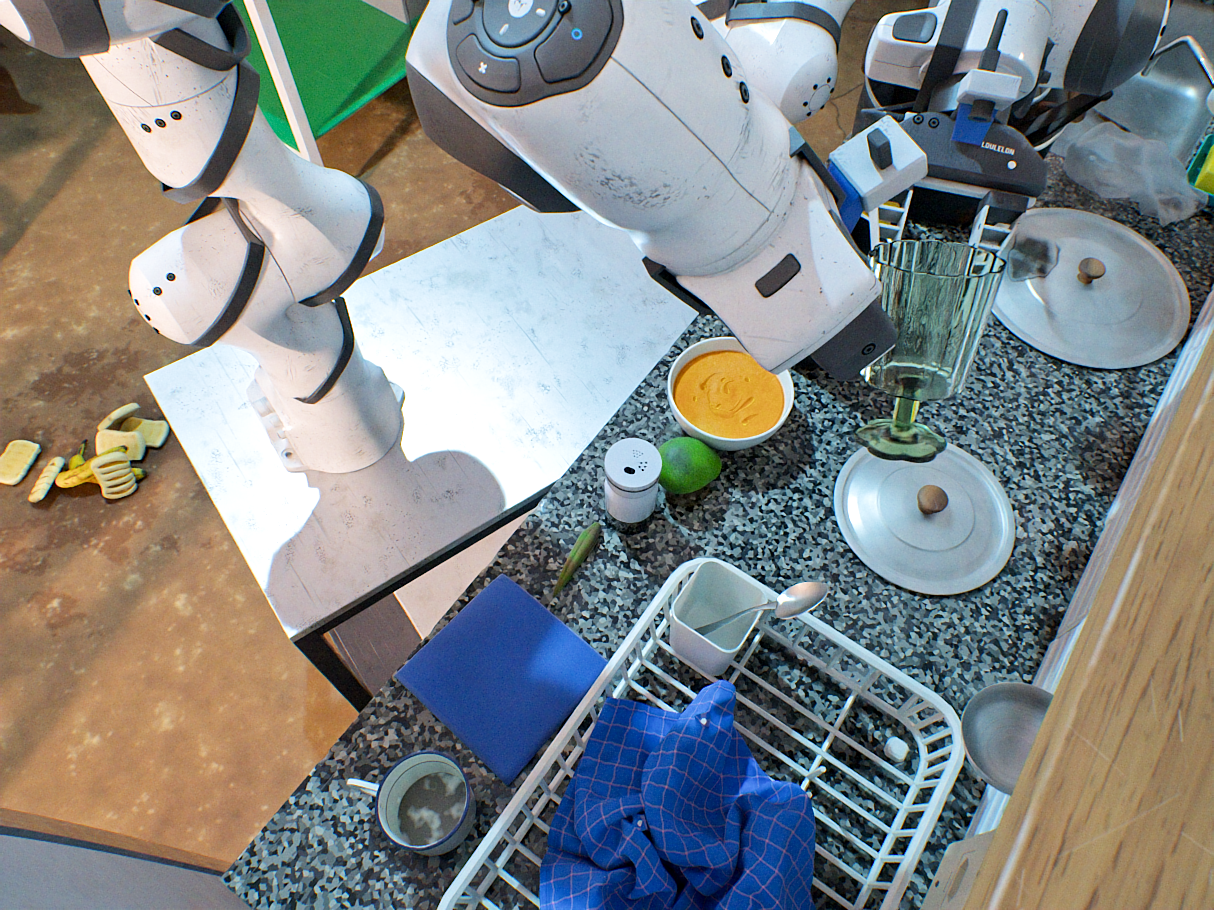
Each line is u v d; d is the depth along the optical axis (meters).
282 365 0.962
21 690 1.799
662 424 1.053
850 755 0.867
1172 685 0.234
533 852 0.810
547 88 0.294
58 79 2.716
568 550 0.963
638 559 0.961
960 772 0.864
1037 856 0.211
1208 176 1.266
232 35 0.739
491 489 1.146
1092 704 0.230
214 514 2.012
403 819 0.816
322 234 0.860
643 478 0.879
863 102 1.211
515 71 0.296
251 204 0.838
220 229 0.836
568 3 0.287
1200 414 0.280
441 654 0.888
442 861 0.803
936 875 0.691
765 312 0.391
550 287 1.326
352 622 1.673
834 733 0.859
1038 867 0.210
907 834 0.787
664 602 0.856
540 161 0.324
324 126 2.346
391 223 2.493
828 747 0.856
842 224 0.394
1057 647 0.897
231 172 0.768
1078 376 1.118
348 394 1.050
